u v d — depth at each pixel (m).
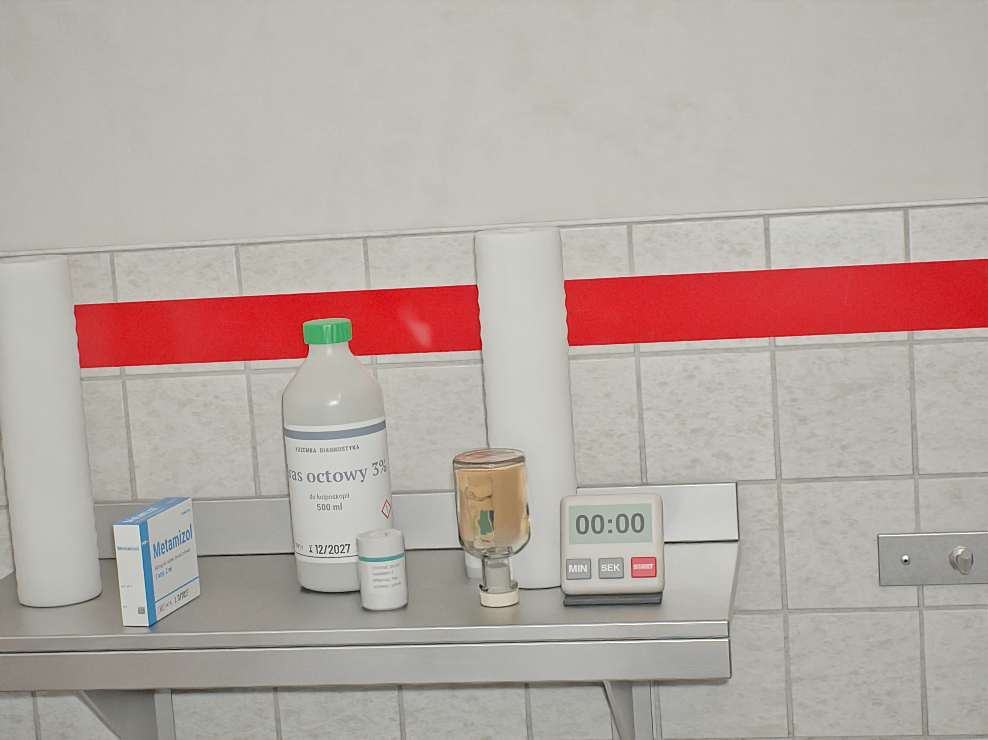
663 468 1.522
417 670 1.345
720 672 1.314
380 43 1.512
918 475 1.495
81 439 1.458
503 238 1.378
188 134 1.546
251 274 1.548
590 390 1.521
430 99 1.513
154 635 1.370
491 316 1.394
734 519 1.507
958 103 1.455
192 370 1.567
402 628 1.343
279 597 1.440
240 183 1.546
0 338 1.433
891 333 1.480
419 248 1.524
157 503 1.437
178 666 1.371
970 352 1.474
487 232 1.402
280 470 1.569
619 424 1.522
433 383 1.539
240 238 1.545
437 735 1.584
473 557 1.452
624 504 1.374
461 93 1.509
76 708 1.628
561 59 1.493
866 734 1.531
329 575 1.437
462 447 1.544
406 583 1.394
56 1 1.545
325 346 1.433
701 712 1.548
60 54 1.552
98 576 1.481
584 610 1.352
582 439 1.528
